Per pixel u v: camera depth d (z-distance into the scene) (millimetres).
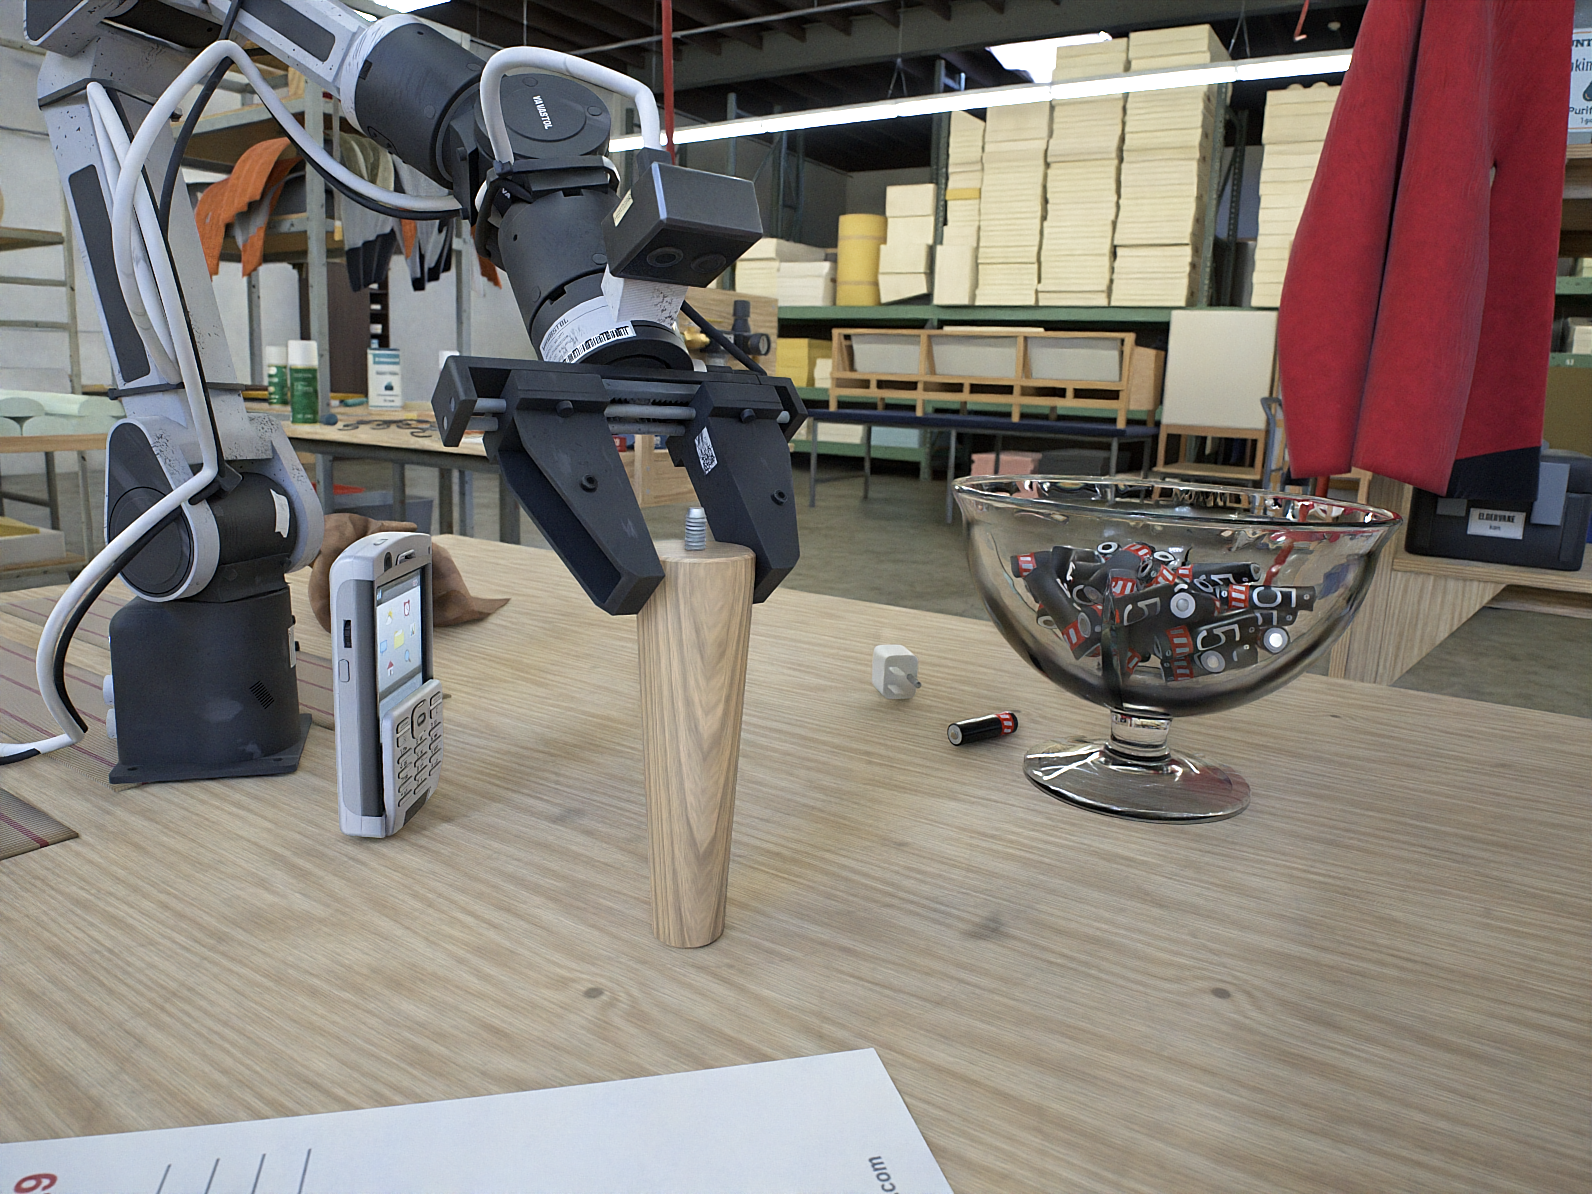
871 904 440
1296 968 399
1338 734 685
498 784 551
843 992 375
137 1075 310
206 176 9183
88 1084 305
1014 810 544
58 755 555
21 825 469
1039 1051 344
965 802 552
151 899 415
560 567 1168
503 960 386
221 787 530
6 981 353
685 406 433
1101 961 401
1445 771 621
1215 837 518
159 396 520
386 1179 275
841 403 12534
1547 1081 331
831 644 874
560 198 423
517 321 12657
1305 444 1189
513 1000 361
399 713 472
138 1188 265
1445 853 505
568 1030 346
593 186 430
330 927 402
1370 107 1148
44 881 424
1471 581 1268
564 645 837
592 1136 296
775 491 403
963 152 9919
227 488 521
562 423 373
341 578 449
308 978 367
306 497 579
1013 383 7098
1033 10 10690
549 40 12382
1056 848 500
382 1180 274
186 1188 267
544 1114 304
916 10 11328
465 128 444
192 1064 317
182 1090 305
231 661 539
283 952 383
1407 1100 322
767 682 758
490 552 1246
